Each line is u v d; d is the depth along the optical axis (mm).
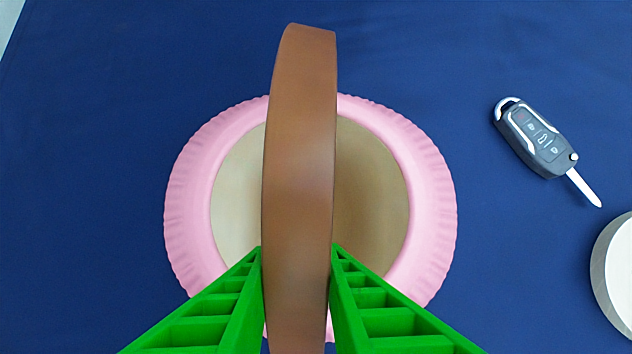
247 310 75
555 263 344
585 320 335
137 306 339
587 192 344
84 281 343
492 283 341
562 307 337
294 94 97
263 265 95
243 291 83
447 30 383
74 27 386
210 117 369
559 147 344
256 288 90
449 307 338
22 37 384
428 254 205
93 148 364
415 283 204
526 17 385
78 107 371
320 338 110
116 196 356
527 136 346
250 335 77
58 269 345
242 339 67
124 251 348
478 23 384
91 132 367
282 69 103
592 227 349
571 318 336
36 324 337
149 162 362
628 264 325
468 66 376
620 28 382
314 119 94
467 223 350
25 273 345
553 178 357
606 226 348
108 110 371
